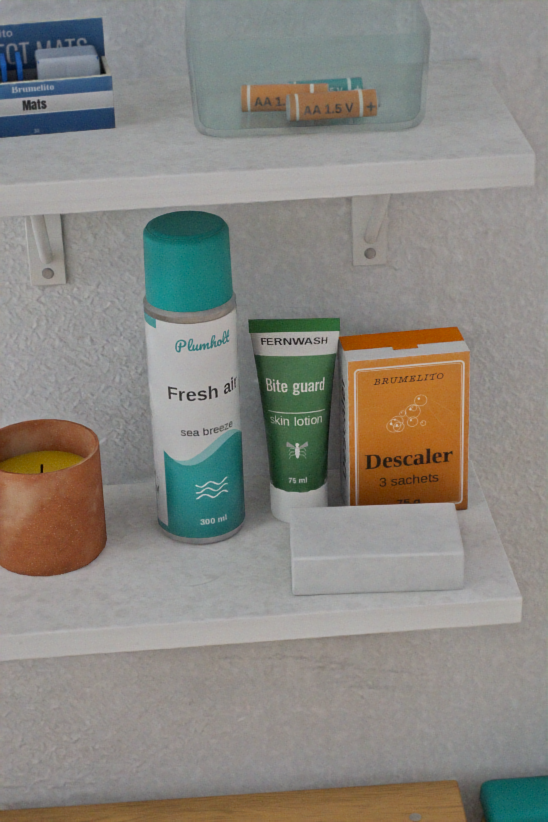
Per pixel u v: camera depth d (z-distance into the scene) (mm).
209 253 1129
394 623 1147
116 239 1208
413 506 1193
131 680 1353
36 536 1169
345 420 1210
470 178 1028
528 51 1177
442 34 1167
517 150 1029
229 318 1155
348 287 1235
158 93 1134
